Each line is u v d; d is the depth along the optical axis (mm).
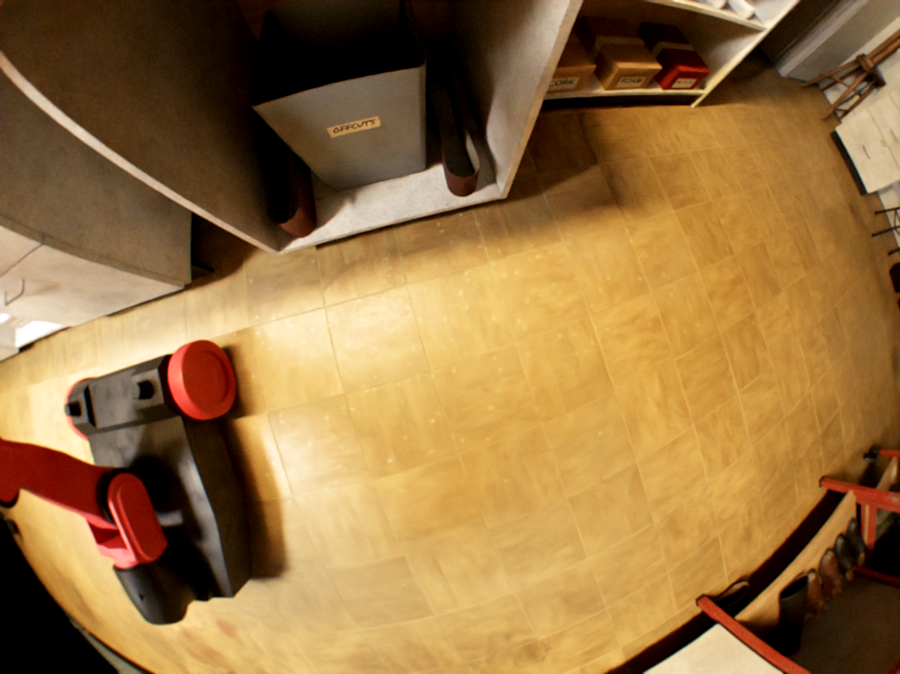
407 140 609
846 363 1046
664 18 1019
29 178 150
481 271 846
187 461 414
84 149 275
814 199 1302
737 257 1045
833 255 1219
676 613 618
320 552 542
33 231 164
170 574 249
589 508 707
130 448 370
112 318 556
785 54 1568
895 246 1510
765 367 939
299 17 468
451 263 836
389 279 792
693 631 593
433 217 863
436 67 796
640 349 867
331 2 471
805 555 572
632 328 881
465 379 757
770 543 736
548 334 831
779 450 855
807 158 1404
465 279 831
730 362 914
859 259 1289
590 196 982
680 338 903
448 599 563
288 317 708
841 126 1472
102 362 507
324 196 701
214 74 425
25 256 164
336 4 480
